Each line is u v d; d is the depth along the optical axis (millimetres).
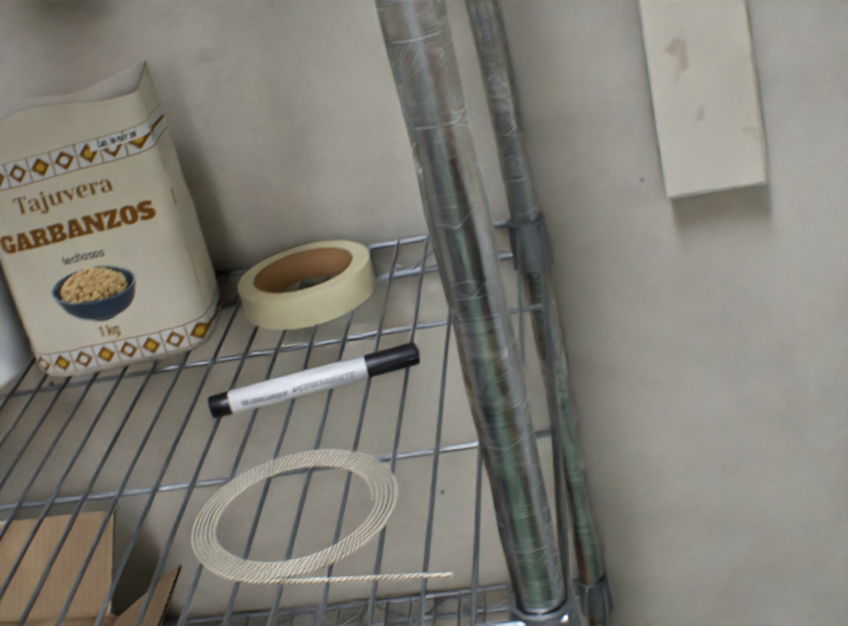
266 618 1155
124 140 751
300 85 894
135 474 1080
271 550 1112
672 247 940
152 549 1122
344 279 823
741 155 839
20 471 1089
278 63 887
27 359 868
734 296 957
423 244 952
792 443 1022
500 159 884
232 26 874
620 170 912
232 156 925
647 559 1091
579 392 1009
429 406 1024
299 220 948
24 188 760
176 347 818
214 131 916
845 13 837
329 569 558
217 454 1062
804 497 1049
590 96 885
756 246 934
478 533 560
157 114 788
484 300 423
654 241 938
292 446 1052
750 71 808
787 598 1108
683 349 983
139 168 759
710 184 851
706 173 847
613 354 989
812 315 960
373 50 878
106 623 949
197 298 813
